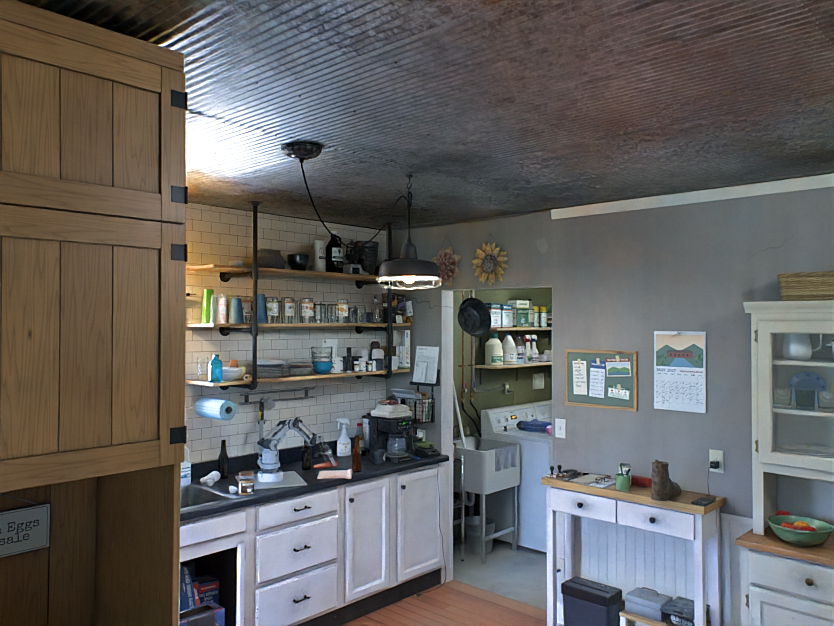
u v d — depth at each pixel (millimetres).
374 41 1757
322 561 4093
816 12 1624
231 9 1601
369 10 1584
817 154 2963
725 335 3655
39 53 1518
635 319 3989
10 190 1475
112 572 1983
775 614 3092
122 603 1938
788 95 2192
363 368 4801
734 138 2697
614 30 1695
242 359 4425
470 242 4808
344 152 2925
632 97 2200
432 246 5046
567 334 4287
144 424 1688
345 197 3977
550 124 2506
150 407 1699
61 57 1551
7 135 1478
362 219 4823
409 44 1791
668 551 3854
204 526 3538
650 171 3286
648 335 3936
